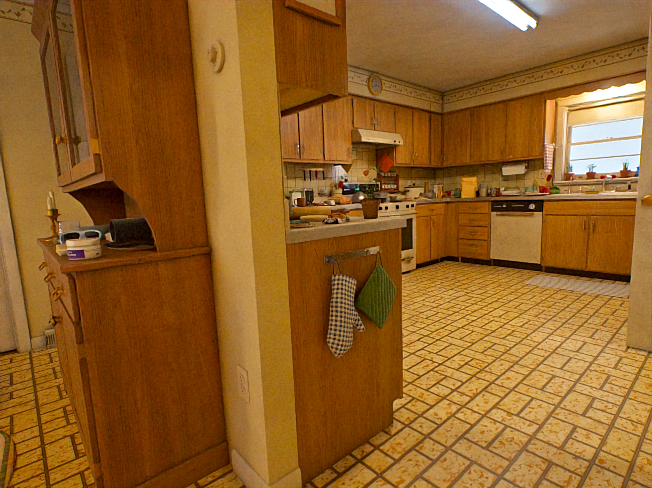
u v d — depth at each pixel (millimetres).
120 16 1072
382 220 1453
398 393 1620
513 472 1304
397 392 1614
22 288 2534
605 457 1357
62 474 1383
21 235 2509
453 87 5003
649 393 1757
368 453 1429
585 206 3851
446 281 4072
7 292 2547
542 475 1285
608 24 3221
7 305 2552
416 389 1876
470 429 1547
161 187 1184
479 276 4242
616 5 2883
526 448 1421
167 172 1193
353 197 4345
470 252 4890
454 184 5595
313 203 3610
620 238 3661
